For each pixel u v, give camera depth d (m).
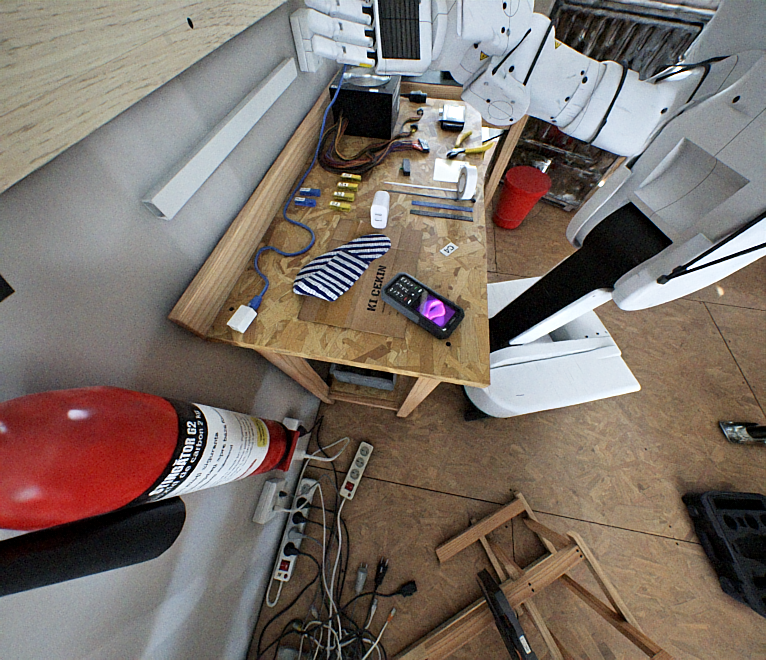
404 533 0.862
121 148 0.229
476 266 0.402
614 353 0.767
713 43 0.312
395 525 0.872
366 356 0.324
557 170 1.575
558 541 0.694
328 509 0.858
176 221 0.293
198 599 0.452
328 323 0.342
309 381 0.685
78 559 0.181
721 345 1.238
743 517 0.837
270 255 0.405
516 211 1.480
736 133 0.276
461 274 0.393
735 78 0.303
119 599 0.300
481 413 0.874
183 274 0.314
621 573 0.823
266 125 0.425
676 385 1.135
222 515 0.483
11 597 0.205
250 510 0.595
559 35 1.177
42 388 0.203
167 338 0.306
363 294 0.367
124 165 0.234
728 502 0.895
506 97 0.359
